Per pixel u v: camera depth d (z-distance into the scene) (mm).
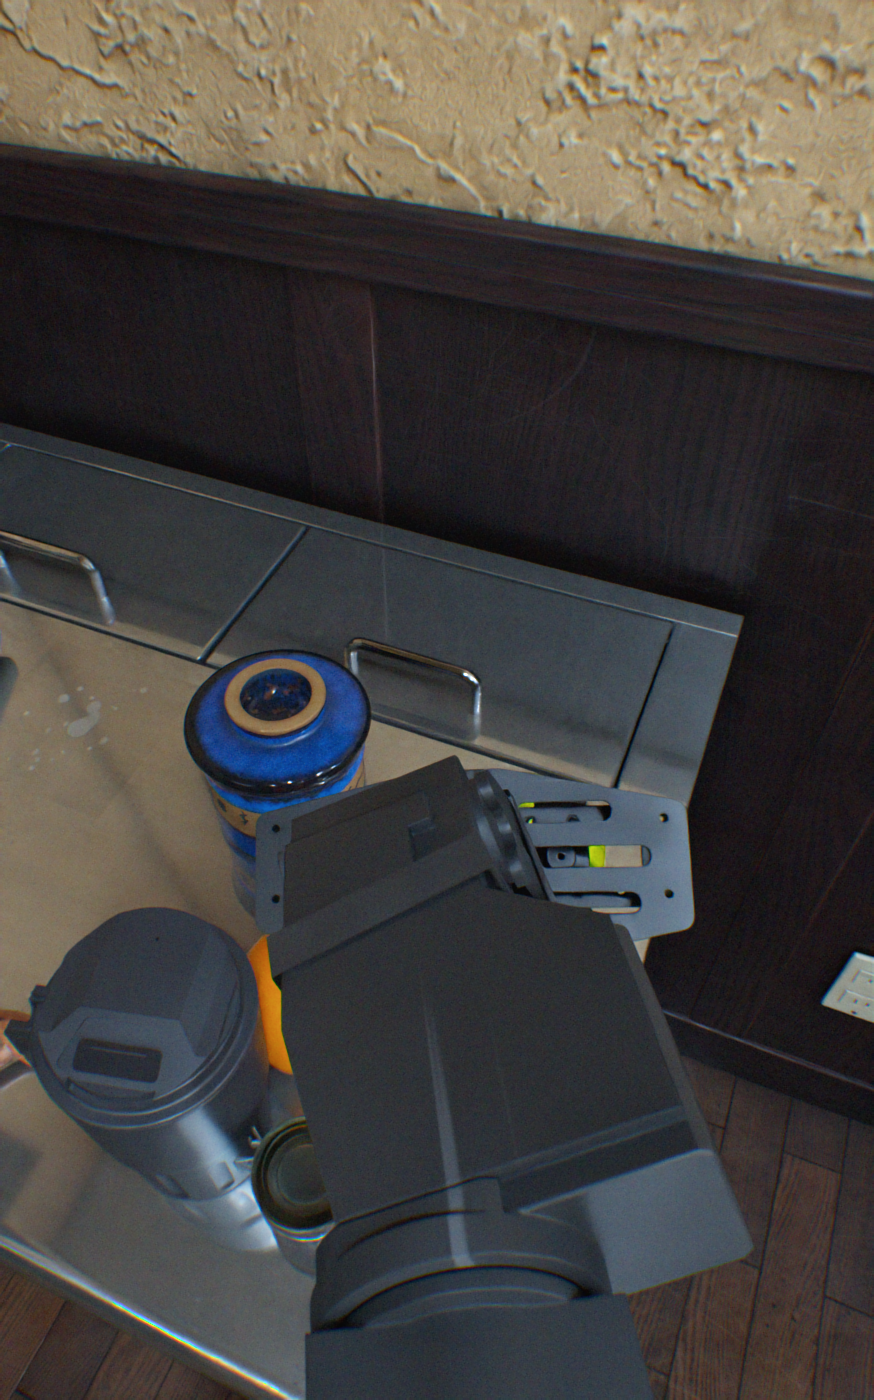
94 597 785
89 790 658
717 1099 1301
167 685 722
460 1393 124
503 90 596
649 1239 146
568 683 717
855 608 744
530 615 767
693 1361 1100
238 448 885
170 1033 385
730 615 767
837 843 929
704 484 722
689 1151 136
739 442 688
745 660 822
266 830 345
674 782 657
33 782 663
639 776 661
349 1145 154
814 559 729
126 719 700
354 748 562
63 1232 475
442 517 844
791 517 713
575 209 629
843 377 628
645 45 549
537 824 327
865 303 580
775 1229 1192
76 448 931
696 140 573
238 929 586
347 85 631
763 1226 1195
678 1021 1278
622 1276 151
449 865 194
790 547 730
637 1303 1141
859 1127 1273
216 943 410
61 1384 1092
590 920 171
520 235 636
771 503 711
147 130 709
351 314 738
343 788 583
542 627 758
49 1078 388
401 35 596
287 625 762
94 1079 379
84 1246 471
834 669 792
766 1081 1297
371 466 832
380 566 809
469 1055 159
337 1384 127
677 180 593
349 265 699
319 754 555
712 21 529
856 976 1047
